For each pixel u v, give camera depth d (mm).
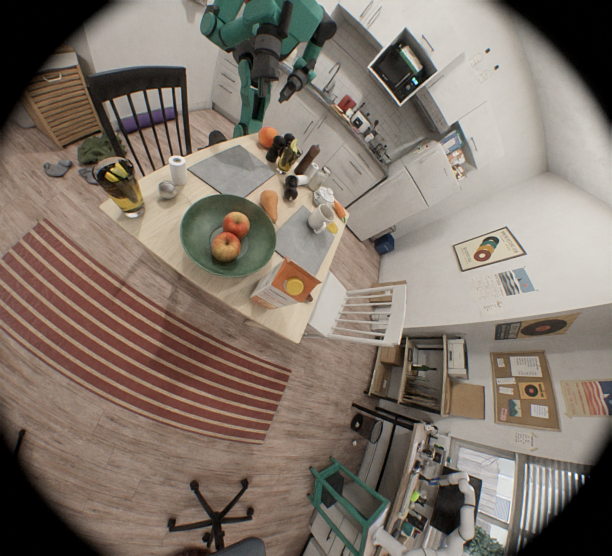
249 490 630
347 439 1238
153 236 276
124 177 167
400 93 820
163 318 720
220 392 794
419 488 708
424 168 1115
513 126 626
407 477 626
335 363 1410
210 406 730
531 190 805
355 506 727
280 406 988
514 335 814
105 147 527
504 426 593
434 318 1294
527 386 606
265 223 423
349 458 1178
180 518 336
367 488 674
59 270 377
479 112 638
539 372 576
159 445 484
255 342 1032
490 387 859
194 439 606
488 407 779
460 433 825
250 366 958
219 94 1066
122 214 233
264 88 316
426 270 1683
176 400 632
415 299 1607
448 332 1242
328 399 1251
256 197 483
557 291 480
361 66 861
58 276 371
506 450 497
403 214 1609
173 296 787
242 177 460
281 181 577
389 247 2386
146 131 766
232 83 957
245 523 496
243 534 445
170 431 550
